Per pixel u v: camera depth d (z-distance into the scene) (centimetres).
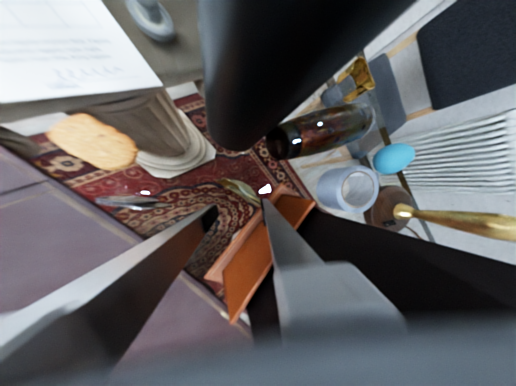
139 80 16.0
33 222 13.9
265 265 14.7
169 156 66.3
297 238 5.0
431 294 7.5
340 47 5.3
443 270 7.8
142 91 19.1
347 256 11.0
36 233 14.0
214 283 95.7
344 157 80.1
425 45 64.6
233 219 97.1
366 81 27.1
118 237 16.0
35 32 13.7
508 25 53.8
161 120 37.2
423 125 97.8
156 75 18.2
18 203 13.5
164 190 80.3
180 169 78.0
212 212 10.9
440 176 110.9
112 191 72.7
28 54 13.5
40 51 13.8
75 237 14.9
